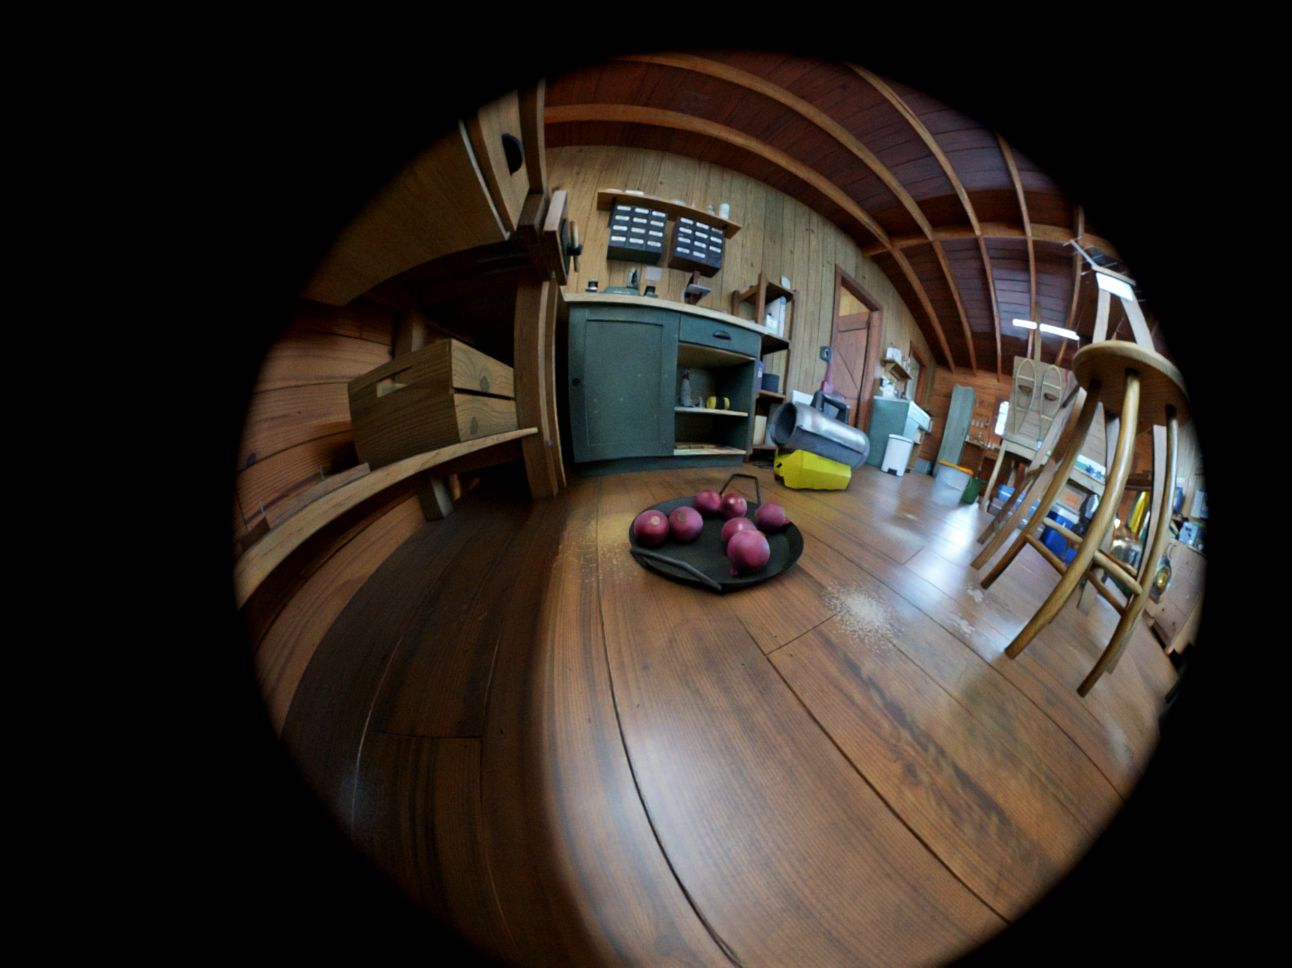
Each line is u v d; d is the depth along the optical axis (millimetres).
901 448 1856
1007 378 1545
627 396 818
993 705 136
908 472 2663
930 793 84
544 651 223
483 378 284
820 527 621
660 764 143
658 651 256
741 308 1153
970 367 2064
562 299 539
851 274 1232
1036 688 115
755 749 161
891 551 523
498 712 138
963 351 1830
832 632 295
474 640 200
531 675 190
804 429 770
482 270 204
